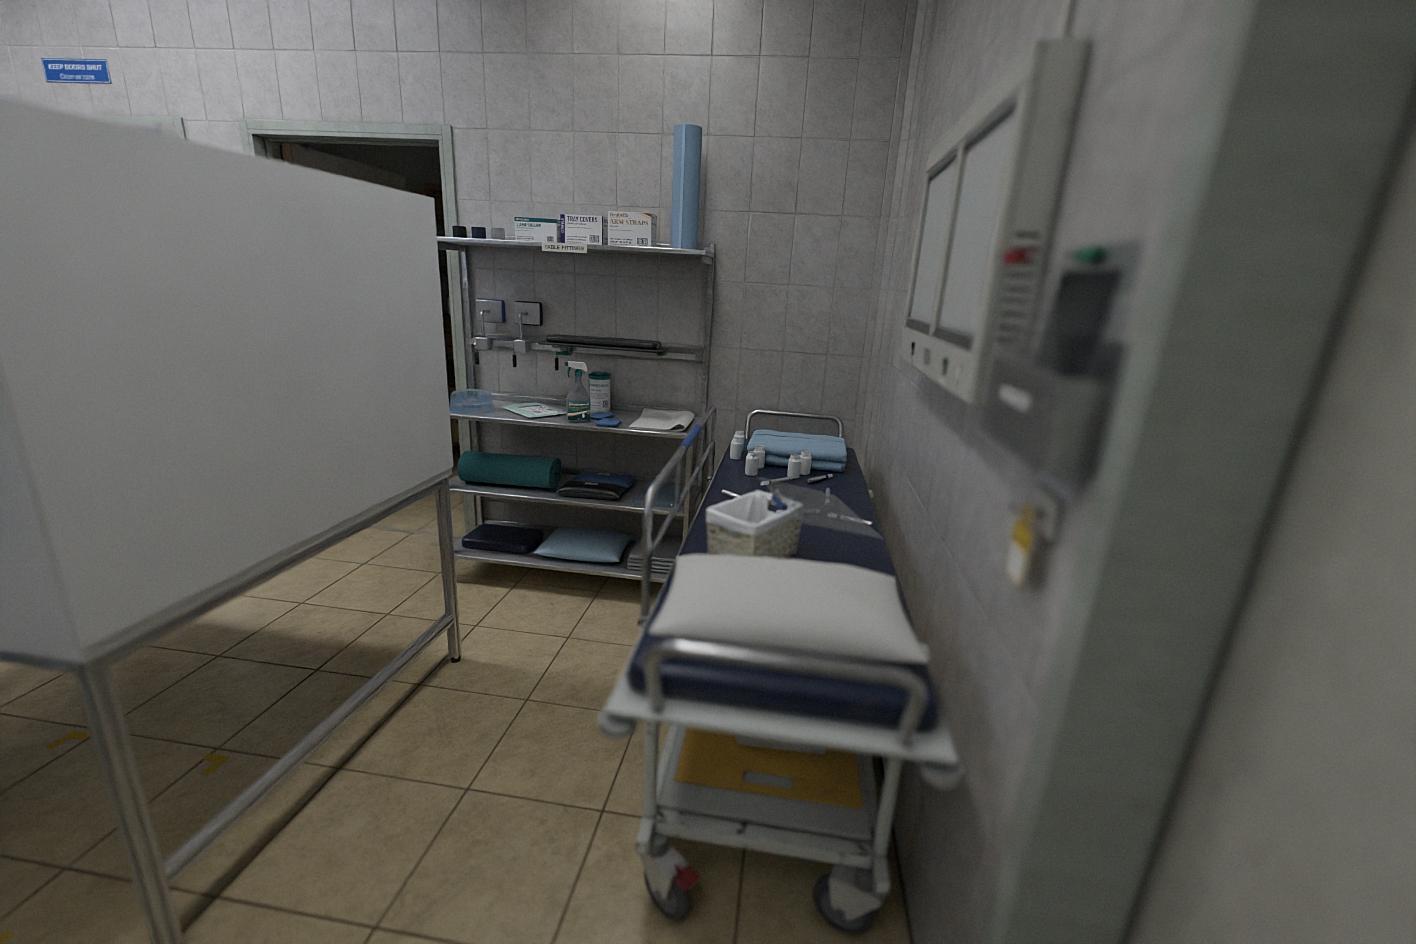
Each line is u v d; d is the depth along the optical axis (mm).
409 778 1872
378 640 2547
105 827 1661
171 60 2896
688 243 2620
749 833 1462
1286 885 662
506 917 1485
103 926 1419
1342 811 607
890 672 961
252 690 2213
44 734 1964
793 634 1154
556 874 1598
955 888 1219
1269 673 709
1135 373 728
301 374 1519
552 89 2699
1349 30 585
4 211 940
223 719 2068
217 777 1838
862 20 2465
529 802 1810
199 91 2919
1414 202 592
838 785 1595
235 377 1345
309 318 1527
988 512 1230
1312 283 647
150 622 1223
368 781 1853
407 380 1925
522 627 2698
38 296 991
